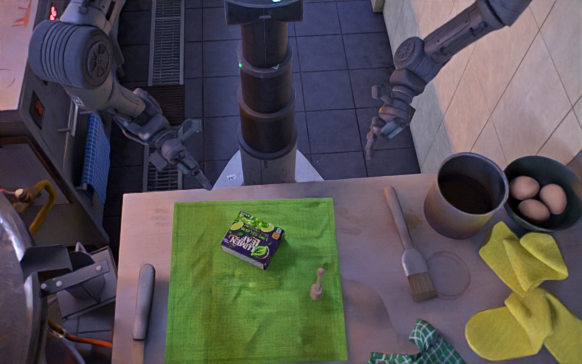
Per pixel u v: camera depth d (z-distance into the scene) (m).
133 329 0.866
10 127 1.155
